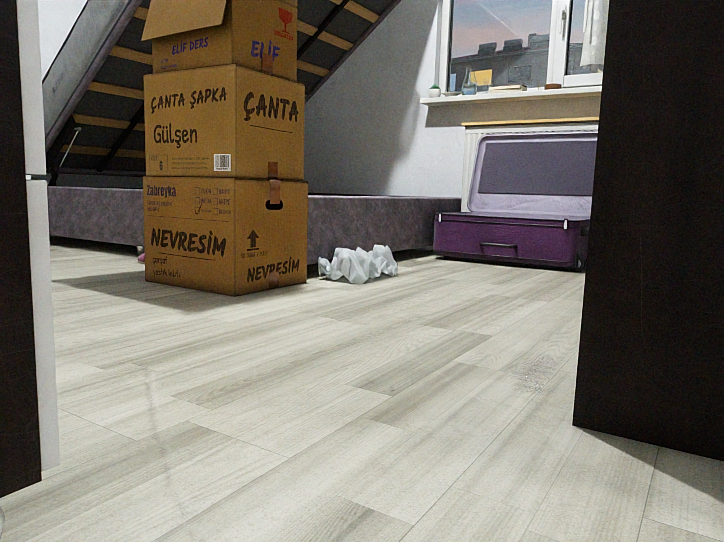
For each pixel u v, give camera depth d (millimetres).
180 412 826
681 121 708
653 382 756
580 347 803
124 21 2451
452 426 805
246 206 1708
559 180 2959
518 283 2125
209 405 855
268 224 1800
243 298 1685
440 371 1051
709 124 692
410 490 629
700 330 720
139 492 608
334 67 3625
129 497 598
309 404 871
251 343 1202
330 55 3517
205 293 1745
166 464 671
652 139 727
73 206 2793
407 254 2999
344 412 844
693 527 574
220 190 1690
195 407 846
